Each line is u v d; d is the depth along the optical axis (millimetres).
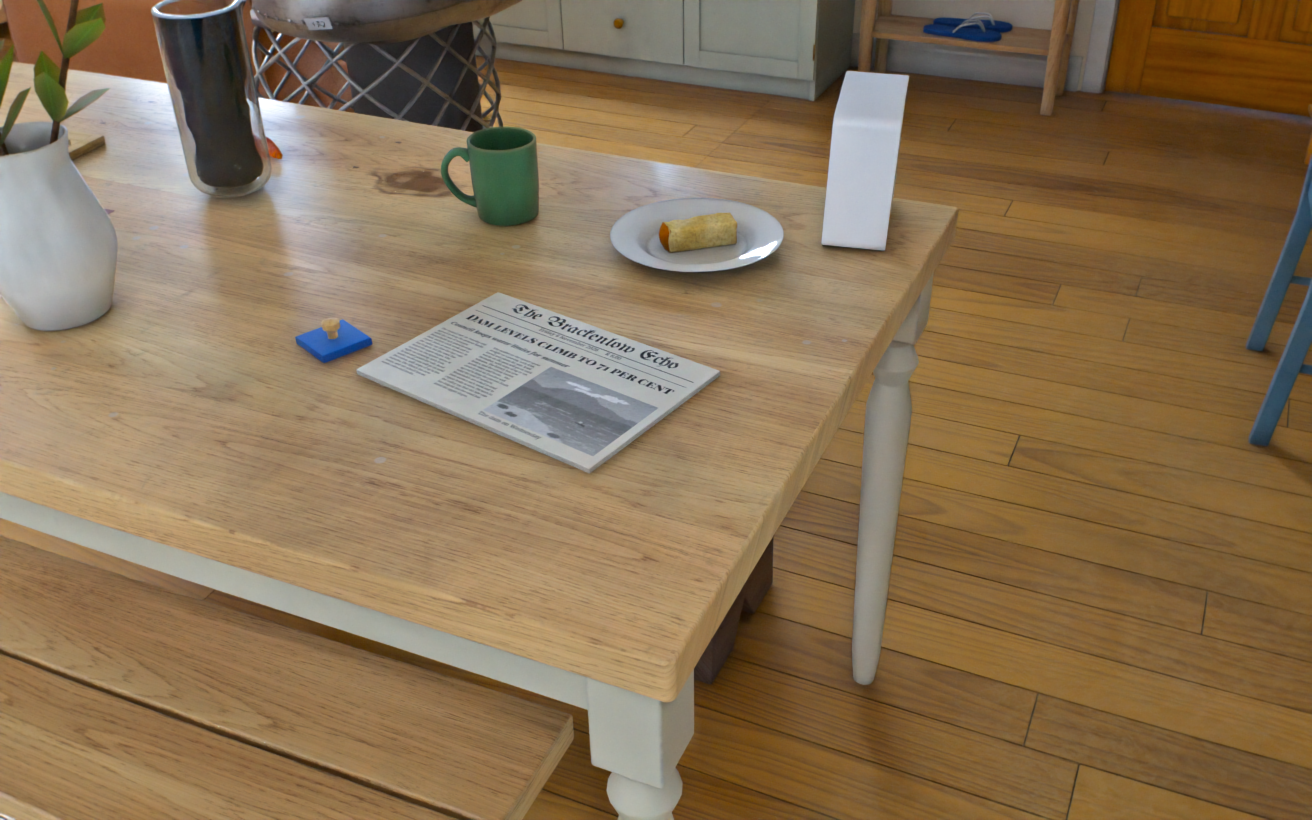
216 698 1285
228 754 1223
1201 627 2011
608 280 1377
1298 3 3784
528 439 1104
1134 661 1947
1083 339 2788
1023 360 2716
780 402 1161
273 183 1617
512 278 1384
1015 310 2907
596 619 915
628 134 3910
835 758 1791
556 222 1508
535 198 1501
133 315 1320
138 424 1144
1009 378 2654
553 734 1236
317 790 1184
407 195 1581
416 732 1242
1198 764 1774
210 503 1042
